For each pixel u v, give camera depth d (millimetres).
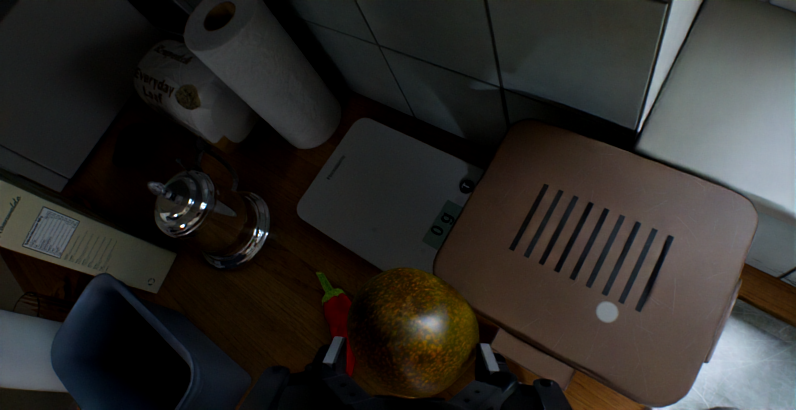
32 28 653
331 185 616
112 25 754
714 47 385
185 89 626
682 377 281
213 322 613
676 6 265
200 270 652
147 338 604
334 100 660
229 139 672
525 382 468
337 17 496
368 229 573
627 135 379
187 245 677
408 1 392
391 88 588
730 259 297
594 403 441
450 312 244
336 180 616
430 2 375
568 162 360
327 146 666
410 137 606
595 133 405
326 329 559
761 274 433
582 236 335
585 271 326
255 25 484
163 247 661
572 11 291
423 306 240
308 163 665
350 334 255
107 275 517
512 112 461
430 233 544
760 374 399
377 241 563
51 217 494
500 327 333
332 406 197
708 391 410
